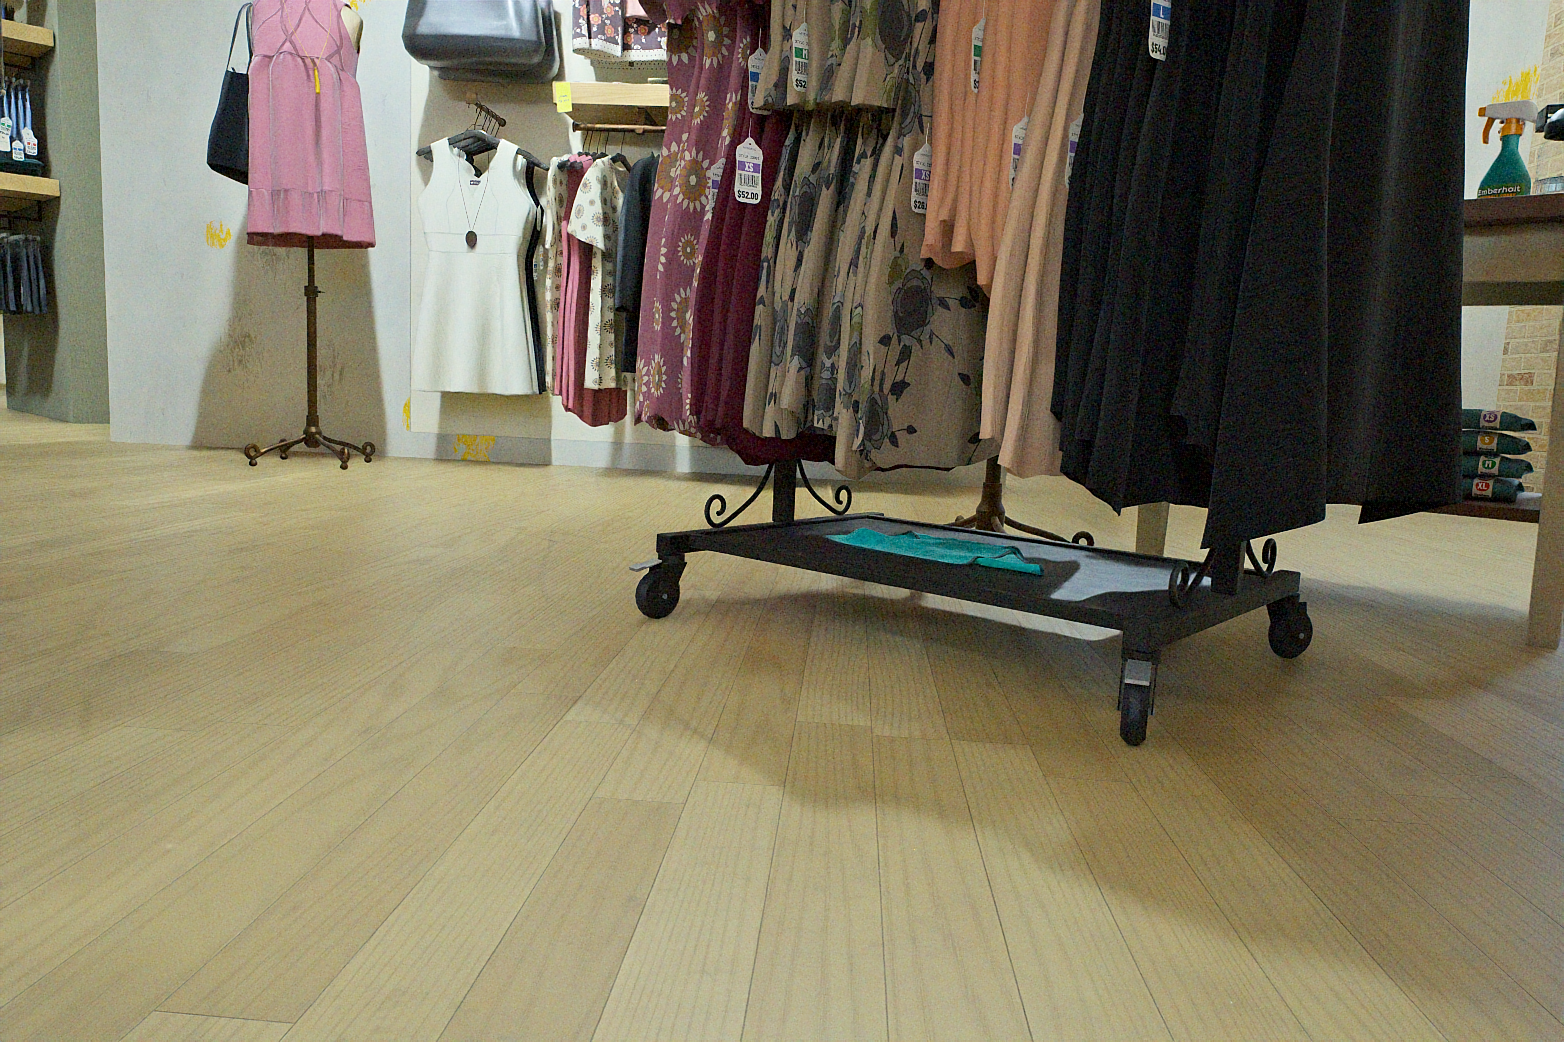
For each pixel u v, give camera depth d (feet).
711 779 3.240
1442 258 4.180
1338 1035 2.071
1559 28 15.362
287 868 2.548
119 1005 1.984
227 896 2.403
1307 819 3.147
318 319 13.829
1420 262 4.167
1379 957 2.374
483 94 13.333
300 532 7.487
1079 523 10.167
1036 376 4.269
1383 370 4.190
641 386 5.702
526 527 8.230
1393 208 4.036
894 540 5.321
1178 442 4.248
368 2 13.277
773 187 5.038
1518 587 7.596
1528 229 5.590
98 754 3.209
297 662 4.280
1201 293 3.847
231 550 6.671
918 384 4.773
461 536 7.646
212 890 2.427
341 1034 1.930
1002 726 3.887
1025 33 4.146
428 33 12.077
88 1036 1.891
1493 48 16.965
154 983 2.059
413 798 2.994
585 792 3.094
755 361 5.037
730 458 13.681
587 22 12.162
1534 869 2.874
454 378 12.508
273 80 11.338
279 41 11.343
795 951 2.284
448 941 2.259
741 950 2.278
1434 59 4.039
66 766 3.105
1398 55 3.796
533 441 13.833
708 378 5.283
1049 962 2.288
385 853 2.650
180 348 14.007
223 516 8.061
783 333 4.956
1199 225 4.101
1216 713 4.175
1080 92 4.169
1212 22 3.992
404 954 2.201
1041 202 4.103
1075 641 5.284
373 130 13.472
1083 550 5.578
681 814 2.971
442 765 3.251
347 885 2.479
